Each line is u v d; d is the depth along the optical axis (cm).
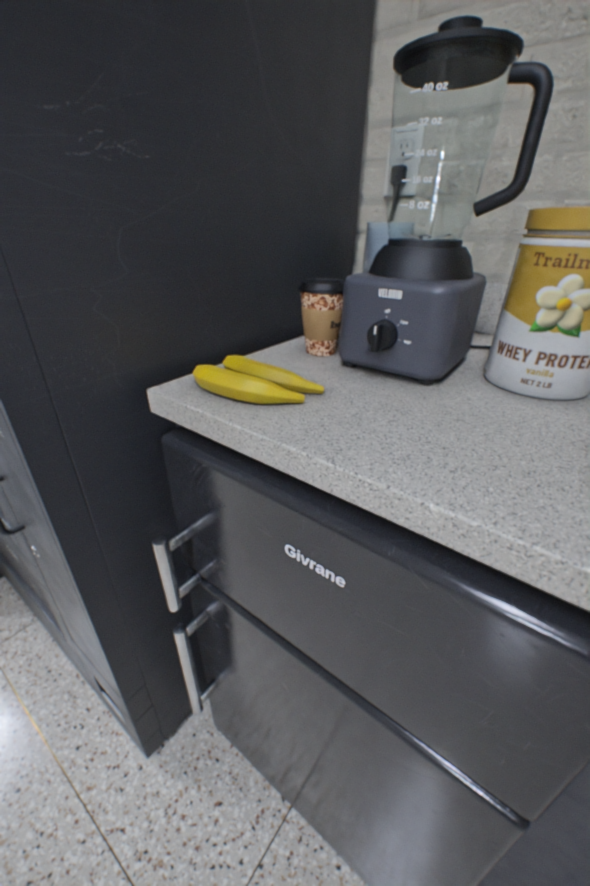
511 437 40.3
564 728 29.1
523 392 49.8
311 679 51.2
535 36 59.5
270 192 61.7
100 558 57.4
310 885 72.2
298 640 49.3
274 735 68.2
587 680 26.4
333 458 36.3
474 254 76.4
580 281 42.0
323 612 43.2
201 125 48.9
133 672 71.5
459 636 32.0
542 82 39.8
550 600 29.0
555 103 61.4
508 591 29.7
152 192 46.6
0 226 36.2
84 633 68.6
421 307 48.0
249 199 58.8
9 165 35.3
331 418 43.8
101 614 60.9
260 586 49.8
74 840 77.1
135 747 90.9
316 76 61.9
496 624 29.2
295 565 42.9
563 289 43.1
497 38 38.5
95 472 52.2
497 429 41.9
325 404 47.2
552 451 37.9
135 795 83.3
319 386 49.3
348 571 37.6
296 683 54.5
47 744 91.2
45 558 62.8
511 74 41.0
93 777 85.9
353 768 54.0
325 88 64.3
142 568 65.0
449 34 38.3
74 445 48.6
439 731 38.7
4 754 89.4
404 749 44.0
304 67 59.3
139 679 73.6
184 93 46.0
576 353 45.5
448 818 44.0
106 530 56.6
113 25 38.3
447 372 57.9
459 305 47.6
